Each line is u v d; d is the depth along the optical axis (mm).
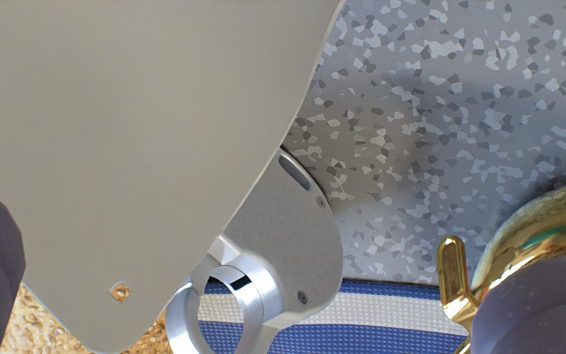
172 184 220
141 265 213
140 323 209
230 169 221
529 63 280
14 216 211
